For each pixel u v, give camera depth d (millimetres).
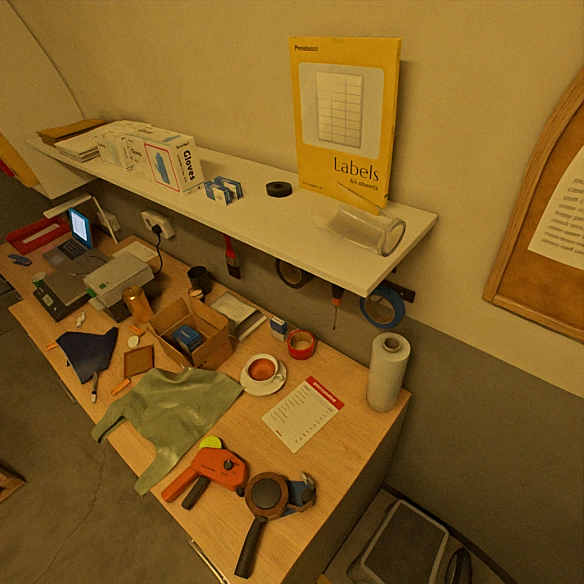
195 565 1471
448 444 1096
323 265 578
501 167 545
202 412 1050
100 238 2148
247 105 821
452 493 1263
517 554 1213
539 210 530
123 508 1656
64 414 2066
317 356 1180
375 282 545
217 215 722
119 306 1320
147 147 777
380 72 527
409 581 1210
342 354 1180
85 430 1982
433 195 657
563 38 438
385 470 1462
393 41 487
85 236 2001
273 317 1210
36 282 1717
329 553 1257
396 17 515
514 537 1161
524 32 449
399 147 644
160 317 1157
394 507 1396
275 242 637
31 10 1203
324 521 816
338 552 1477
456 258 703
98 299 1341
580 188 480
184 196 792
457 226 661
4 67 1275
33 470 1832
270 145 851
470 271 698
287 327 1208
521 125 492
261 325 1301
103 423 1024
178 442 967
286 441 972
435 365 926
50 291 1467
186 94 934
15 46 1281
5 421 2062
